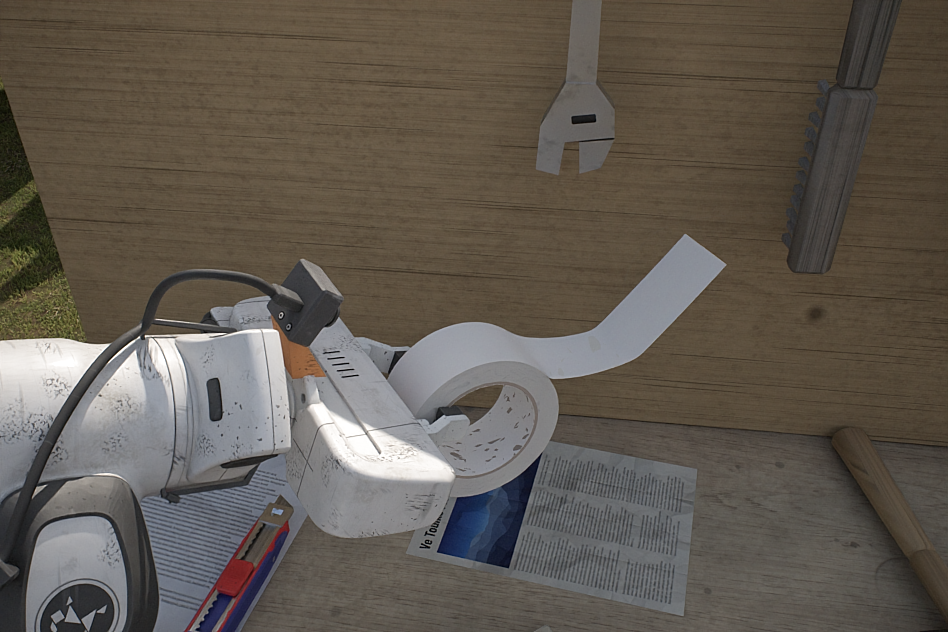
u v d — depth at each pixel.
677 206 0.757
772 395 0.866
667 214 0.763
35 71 0.754
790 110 0.695
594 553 0.776
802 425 0.884
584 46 0.635
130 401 0.449
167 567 0.763
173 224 0.831
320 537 0.790
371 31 0.698
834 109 0.626
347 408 0.532
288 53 0.717
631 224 0.773
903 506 0.784
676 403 0.887
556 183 0.758
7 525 0.406
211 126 0.765
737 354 0.842
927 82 0.670
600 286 0.815
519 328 0.855
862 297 0.788
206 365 0.461
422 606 0.733
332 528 0.490
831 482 0.843
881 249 0.758
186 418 0.460
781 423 0.886
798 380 0.852
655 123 0.715
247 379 0.442
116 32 0.724
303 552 0.776
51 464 0.423
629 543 0.785
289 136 0.761
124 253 0.858
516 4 0.672
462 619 0.723
